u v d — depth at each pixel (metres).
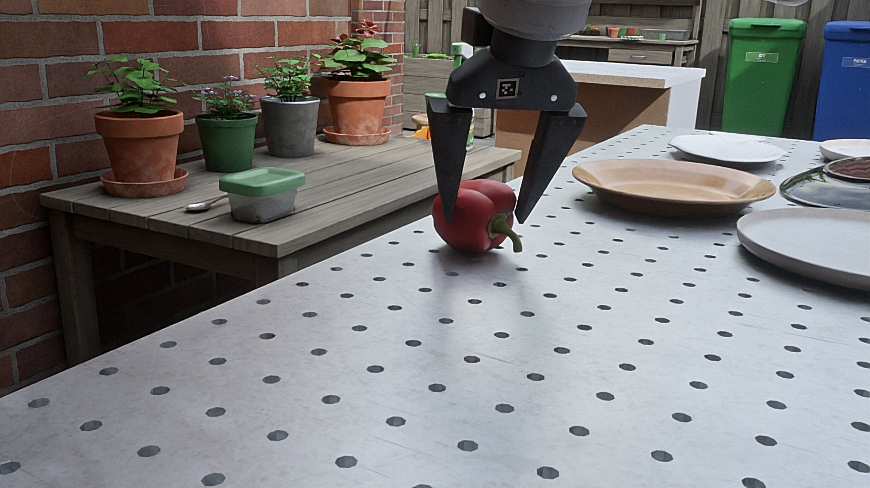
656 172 1.120
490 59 0.649
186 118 1.422
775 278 0.742
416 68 6.367
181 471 0.410
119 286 1.350
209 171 1.354
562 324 0.617
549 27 0.601
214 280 1.563
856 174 1.042
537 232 0.870
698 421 0.476
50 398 0.480
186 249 1.071
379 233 1.214
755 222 0.888
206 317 0.609
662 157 1.349
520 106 0.679
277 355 0.548
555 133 0.709
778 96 5.118
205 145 1.337
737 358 0.566
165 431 0.447
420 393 0.500
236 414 0.468
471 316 0.628
